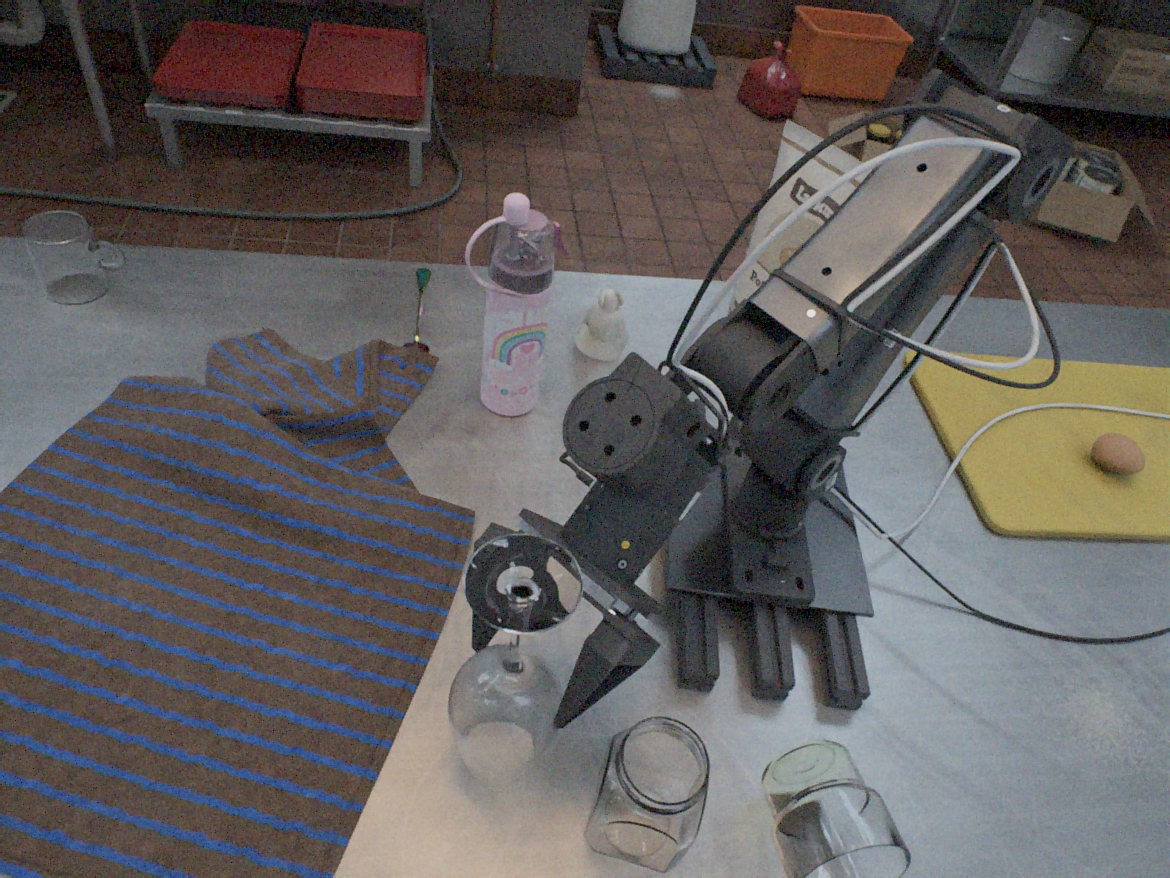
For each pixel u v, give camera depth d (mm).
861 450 941
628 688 688
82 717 600
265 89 2739
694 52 4161
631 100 3743
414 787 606
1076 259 3326
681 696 690
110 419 796
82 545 698
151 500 741
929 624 783
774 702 700
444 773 616
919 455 950
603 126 3511
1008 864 634
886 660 747
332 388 862
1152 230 3628
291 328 937
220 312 937
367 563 729
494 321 806
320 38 2985
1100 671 775
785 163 930
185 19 3095
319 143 3045
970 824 651
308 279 1004
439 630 694
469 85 3390
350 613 692
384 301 997
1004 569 847
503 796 611
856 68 4019
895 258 504
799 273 537
